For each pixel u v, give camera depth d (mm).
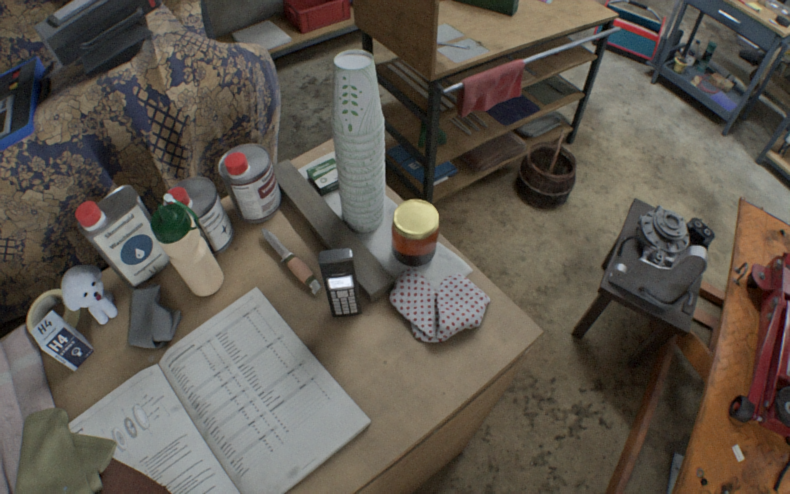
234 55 909
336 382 659
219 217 770
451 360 695
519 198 2282
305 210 832
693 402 1639
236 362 676
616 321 1873
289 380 661
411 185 2180
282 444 604
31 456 555
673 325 1404
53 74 867
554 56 2009
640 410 1604
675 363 1745
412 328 723
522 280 2004
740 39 3366
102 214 651
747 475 982
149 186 915
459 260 799
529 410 1666
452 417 704
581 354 1792
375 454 613
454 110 1758
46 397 634
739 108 2419
